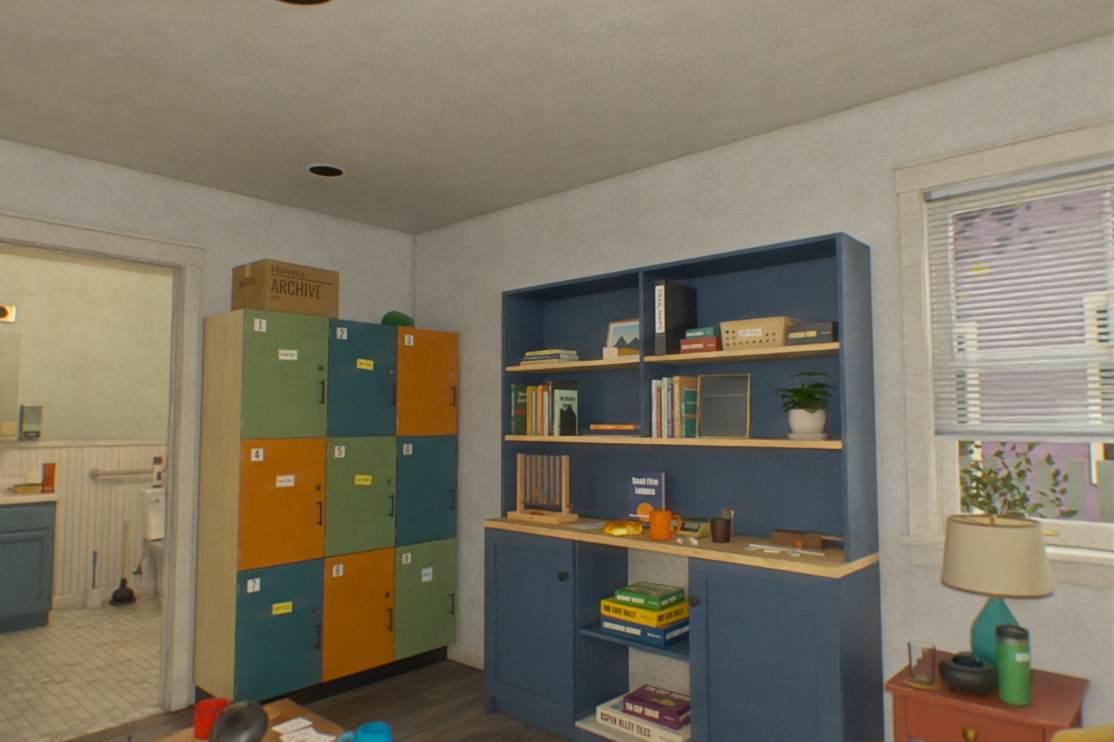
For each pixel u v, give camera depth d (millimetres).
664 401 2783
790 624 2275
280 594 3176
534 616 3023
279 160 3111
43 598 4517
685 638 2754
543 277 3605
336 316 3537
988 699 1867
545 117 2673
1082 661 2075
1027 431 2198
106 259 3169
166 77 2359
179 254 3332
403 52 2200
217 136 2848
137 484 5383
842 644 2176
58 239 2980
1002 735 1803
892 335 2468
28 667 3807
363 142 2911
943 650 2318
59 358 5050
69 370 5091
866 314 2458
